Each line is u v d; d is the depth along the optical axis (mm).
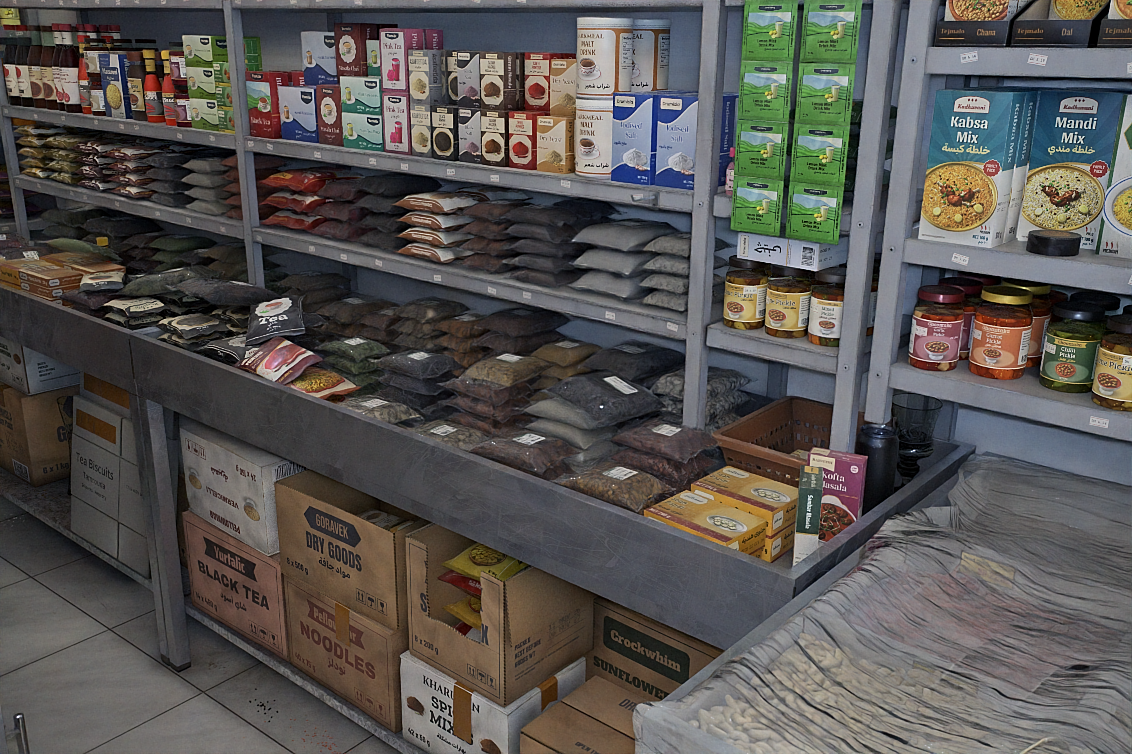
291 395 2046
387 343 2473
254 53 2535
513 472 1687
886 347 1553
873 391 1583
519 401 2004
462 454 1757
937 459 1858
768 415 1931
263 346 2234
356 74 2328
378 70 2293
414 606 2048
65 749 2401
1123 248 1376
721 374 1950
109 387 2851
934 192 1469
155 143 3170
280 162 2675
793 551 1534
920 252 1490
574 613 2039
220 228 2671
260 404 2130
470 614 2021
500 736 1951
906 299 1853
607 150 1848
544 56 1941
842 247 1680
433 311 2348
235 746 2411
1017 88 1491
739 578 1426
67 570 3183
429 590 2093
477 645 1941
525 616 1899
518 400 2005
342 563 2164
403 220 2239
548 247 1984
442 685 2026
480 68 1983
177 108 2690
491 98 1982
